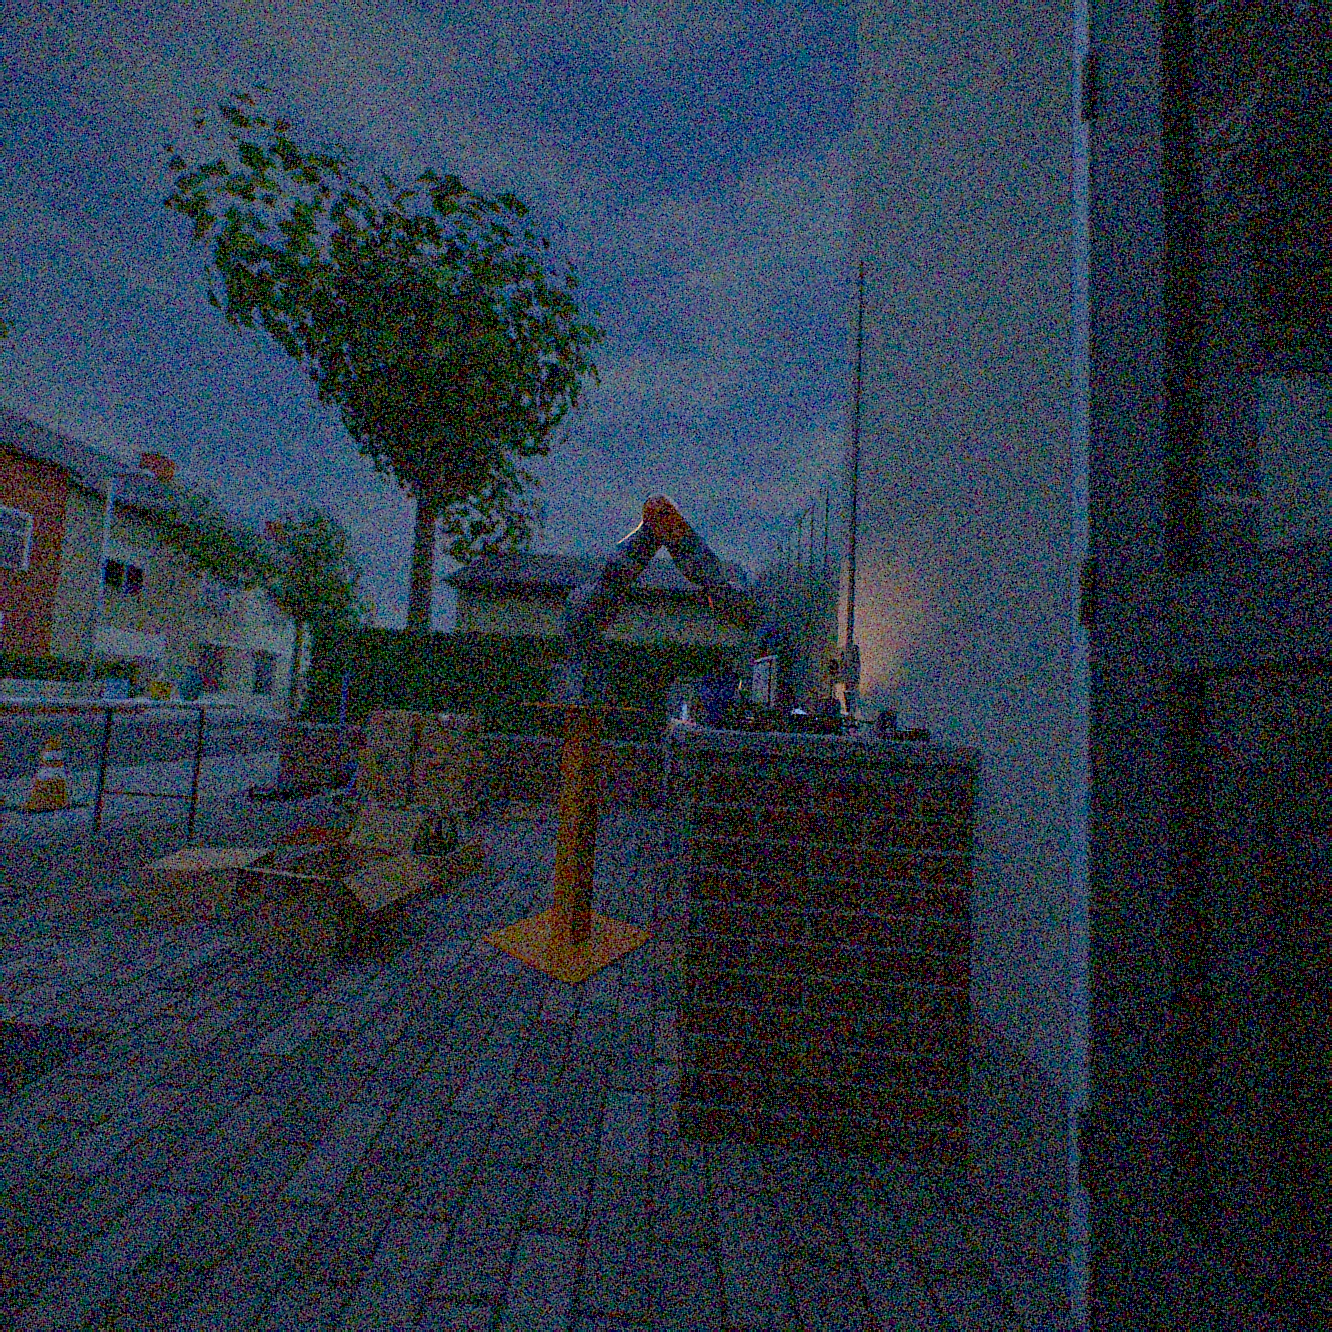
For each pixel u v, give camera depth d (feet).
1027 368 2.967
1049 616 2.698
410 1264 2.412
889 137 5.180
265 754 20.498
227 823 9.952
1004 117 3.308
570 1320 2.232
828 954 3.238
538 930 5.940
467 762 10.878
